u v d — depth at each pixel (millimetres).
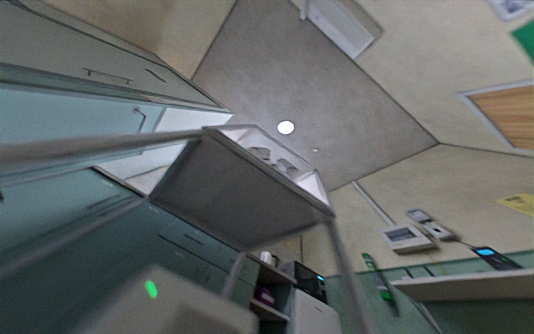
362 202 2124
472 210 1232
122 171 1221
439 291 906
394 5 992
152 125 973
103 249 682
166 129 1125
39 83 468
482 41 844
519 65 824
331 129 2309
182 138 459
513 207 1090
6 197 627
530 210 1024
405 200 1708
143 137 343
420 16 945
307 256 1958
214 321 300
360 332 304
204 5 1571
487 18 754
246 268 992
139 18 1311
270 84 2156
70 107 560
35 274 533
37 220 630
